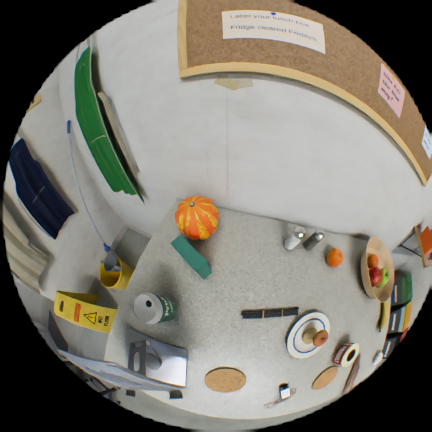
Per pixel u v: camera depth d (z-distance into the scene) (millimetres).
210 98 206
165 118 261
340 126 153
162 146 336
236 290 281
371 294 145
